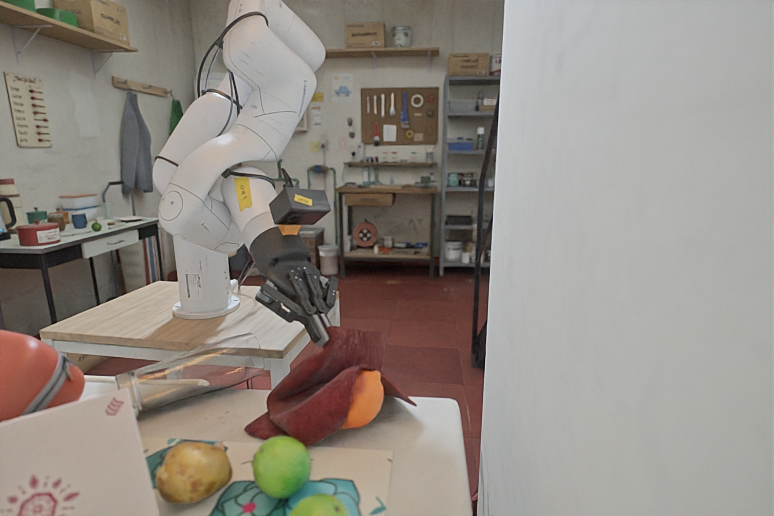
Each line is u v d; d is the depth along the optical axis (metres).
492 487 0.759
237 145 0.651
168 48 4.007
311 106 4.472
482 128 4.100
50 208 2.791
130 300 0.948
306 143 4.562
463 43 4.217
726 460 0.174
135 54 3.563
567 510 0.364
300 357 2.652
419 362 2.589
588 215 0.330
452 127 4.403
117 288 3.255
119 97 3.389
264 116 0.671
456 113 4.023
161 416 0.572
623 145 0.273
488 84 4.239
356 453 0.500
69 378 0.435
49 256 2.129
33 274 2.680
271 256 0.596
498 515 0.694
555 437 0.401
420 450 0.507
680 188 0.210
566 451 0.370
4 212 2.359
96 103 3.157
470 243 4.413
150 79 3.759
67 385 0.431
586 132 0.338
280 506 0.425
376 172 4.366
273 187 0.699
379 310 3.436
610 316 0.287
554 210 0.419
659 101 0.231
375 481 0.457
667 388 0.218
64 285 2.911
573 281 0.361
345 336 0.589
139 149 3.423
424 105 4.359
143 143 3.435
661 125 0.228
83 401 0.399
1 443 0.358
